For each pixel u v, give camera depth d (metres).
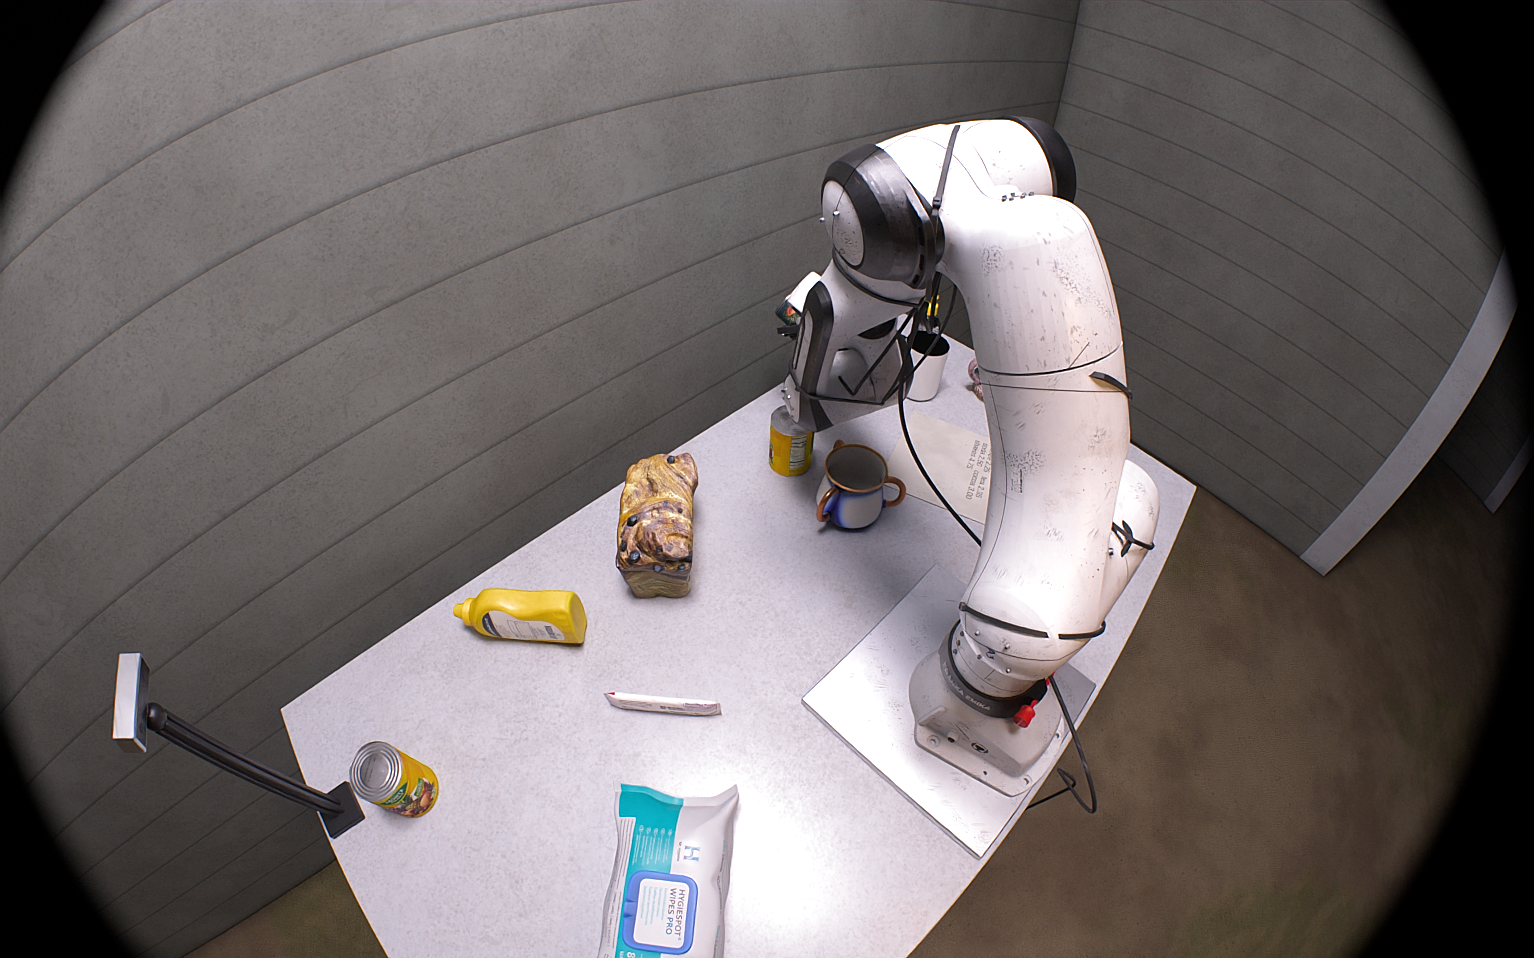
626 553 0.736
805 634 0.782
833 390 0.745
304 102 0.426
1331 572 1.650
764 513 0.930
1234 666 1.449
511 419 0.880
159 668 0.567
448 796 0.610
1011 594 0.382
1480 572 1.479
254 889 0.898
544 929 0.510
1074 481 0.362
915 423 1.073
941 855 0.571
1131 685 1.454
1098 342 0.327
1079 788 1.265
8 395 0.279
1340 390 1.349
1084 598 0.370
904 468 0.993
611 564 0.862
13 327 0.261
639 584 0.782
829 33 0.861
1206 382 1.782
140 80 0.272
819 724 0.693
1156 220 1.643
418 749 0.649
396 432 0.736
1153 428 2.058
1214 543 1.794
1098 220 1.816
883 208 0.361
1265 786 1.159
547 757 0.657
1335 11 0.737
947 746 0.642
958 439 1.043
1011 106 1.446
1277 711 1.314
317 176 0.483
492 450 0.885
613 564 0.862
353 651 0.864
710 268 1.011
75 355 0.346
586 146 0.706
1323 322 1.312
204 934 0.791
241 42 0.336
